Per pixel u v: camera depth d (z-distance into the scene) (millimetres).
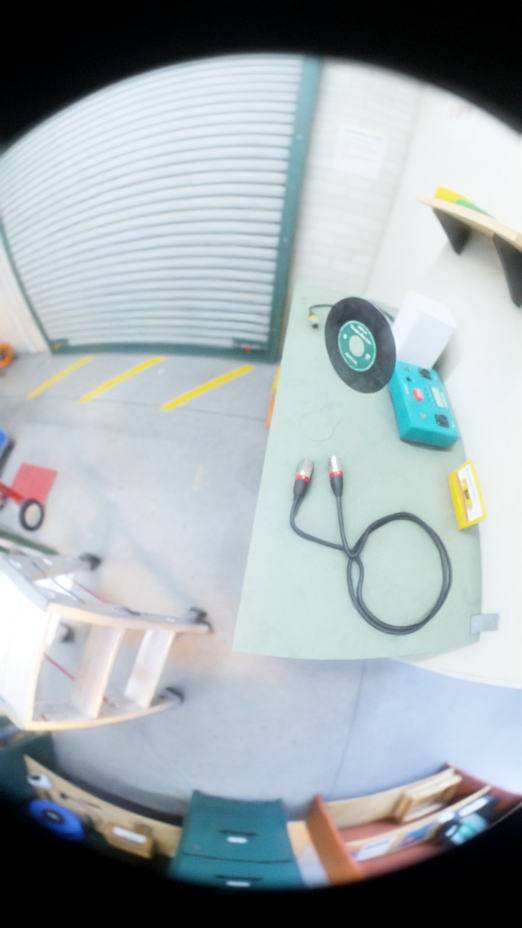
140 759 606
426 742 692
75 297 1254
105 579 1047
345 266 1093
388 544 339
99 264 1055
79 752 519
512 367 294
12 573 355
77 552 1083
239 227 918
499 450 335
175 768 614
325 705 862
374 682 916
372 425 432
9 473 1213
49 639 641
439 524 358
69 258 961
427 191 402
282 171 615
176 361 1716
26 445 1319
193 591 1080
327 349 467
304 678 929
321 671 947
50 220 643
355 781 600
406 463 403
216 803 463
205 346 1698
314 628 284
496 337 325
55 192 469
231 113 292
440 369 540
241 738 758
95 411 1477
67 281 1117
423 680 903
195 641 976
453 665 301
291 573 314
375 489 376
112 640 524
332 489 371
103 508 1206
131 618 579
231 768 656
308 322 563
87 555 993
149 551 1140
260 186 701
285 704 862
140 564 1106
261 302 1338
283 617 289
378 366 374
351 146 439
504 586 264
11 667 261
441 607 297
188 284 1249
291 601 298
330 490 370
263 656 971
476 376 401
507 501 303
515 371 288
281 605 295
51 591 410
